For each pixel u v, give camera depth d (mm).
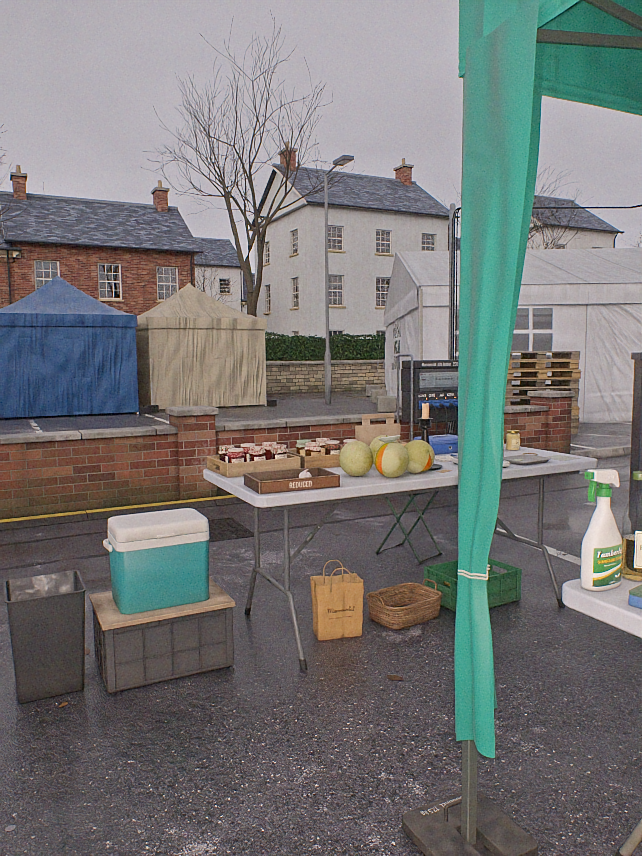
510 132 1393
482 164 1484
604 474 1465
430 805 1826
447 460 3299
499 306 1455
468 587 1635
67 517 5228
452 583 3291
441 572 3528
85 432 5433
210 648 2695
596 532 1469
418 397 6300
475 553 1609
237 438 6004
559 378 10509
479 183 1495
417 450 2920
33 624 2443
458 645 1652
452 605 3306
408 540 4112
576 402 10565
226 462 3075
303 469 2844
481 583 1614
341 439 6485
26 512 5269
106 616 2570
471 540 1618
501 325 1450
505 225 1431
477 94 1482
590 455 8040
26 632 2436
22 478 5234
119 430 5556
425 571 3464
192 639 2658
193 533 2675
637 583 1525
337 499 2738
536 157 1676
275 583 2917
